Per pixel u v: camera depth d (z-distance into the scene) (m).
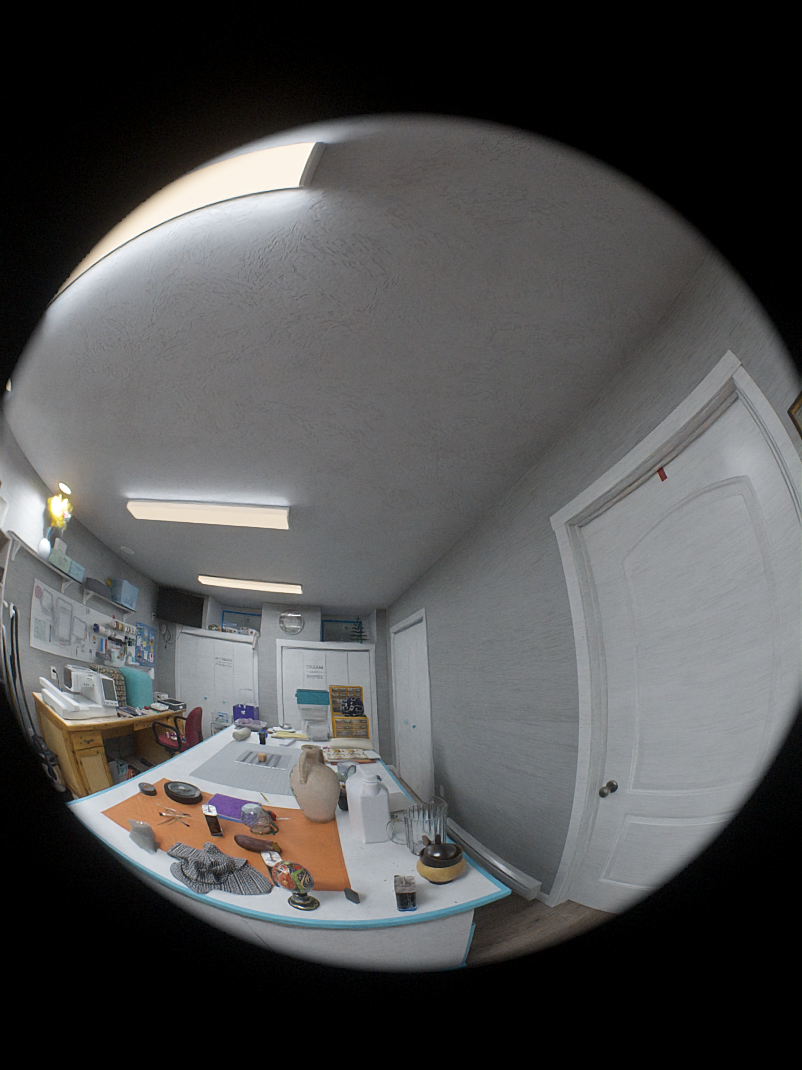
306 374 0.809
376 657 3.840
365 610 4.203
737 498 0.368
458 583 2.010
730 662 0.327
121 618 2.043
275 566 2.419
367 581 2.880
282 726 2.099
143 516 1.342
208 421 0.903
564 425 1.039
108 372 0.474
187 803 0.472
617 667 0.783
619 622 0.822
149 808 0.295
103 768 0.555
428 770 2.106
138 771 1.119
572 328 0.617
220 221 0.214
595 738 0.715
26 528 0.515
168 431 0.882
